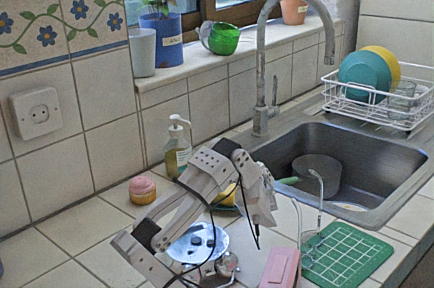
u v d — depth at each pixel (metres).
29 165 0.919
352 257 0.830
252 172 0.565
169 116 1.163
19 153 0.896
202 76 1.210
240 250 0.864
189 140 1.243
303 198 1.006
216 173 0.526
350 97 1.431
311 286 0.773
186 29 1.413
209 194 0.534
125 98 1.046
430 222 0.918
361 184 1.345
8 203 0.909
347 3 1.672
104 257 0.861
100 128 1.019
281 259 0.721
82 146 0.998
